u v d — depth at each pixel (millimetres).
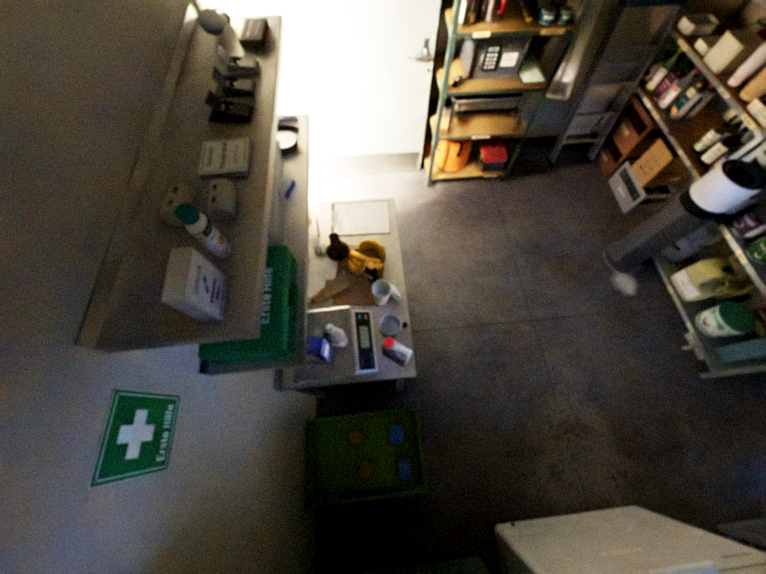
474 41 1875
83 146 500
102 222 523
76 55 502
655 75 2295
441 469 1885
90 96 521
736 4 2119
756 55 1715
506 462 1907
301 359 795
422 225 2641
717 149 1959
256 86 757
